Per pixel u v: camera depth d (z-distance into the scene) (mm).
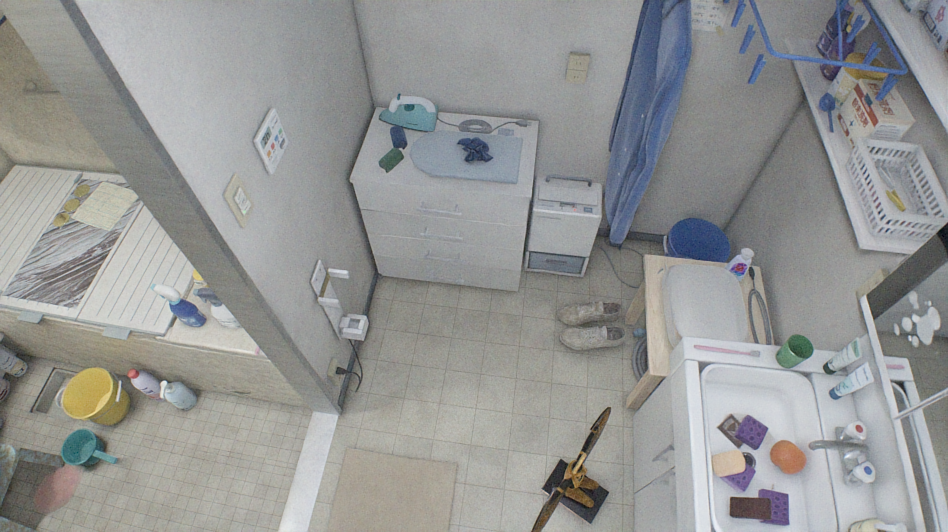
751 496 1302
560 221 2168
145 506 1900
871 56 1034
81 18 682
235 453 2026
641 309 2215
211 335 1726
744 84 1799
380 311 2397
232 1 1061
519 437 2063
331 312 1878
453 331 2336
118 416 2062
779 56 940
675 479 1455
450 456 2023
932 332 925
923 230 1069
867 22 1283
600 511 1897
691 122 1974
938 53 994
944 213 1057
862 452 1168
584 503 1860
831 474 1213
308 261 1647
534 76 1913
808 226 1697
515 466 1998
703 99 1880
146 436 2059
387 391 2178
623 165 1465
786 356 1339
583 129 2086
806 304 1656
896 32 1037
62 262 1883
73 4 664
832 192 1571
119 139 863
